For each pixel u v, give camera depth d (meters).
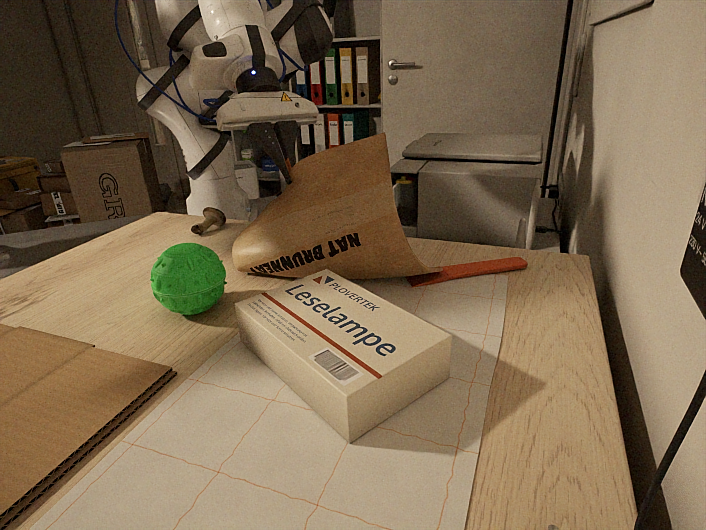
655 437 0.310
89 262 0.621
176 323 0.467
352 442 0.314
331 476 0.289
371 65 2.734
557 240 1.073
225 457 0.307
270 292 0.428
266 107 0.625
